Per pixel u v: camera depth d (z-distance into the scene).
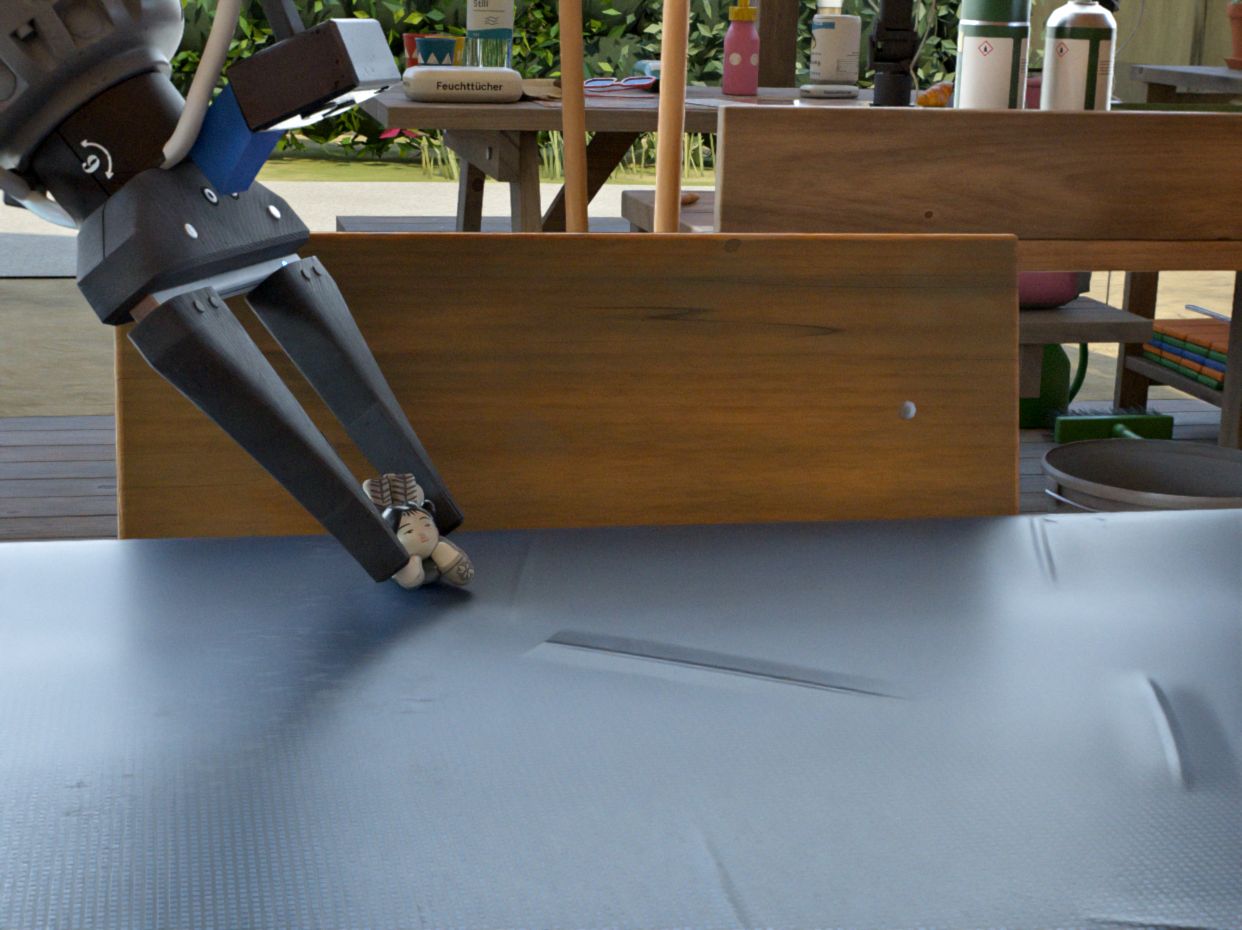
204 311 0.654
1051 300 3.371
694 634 0.662
